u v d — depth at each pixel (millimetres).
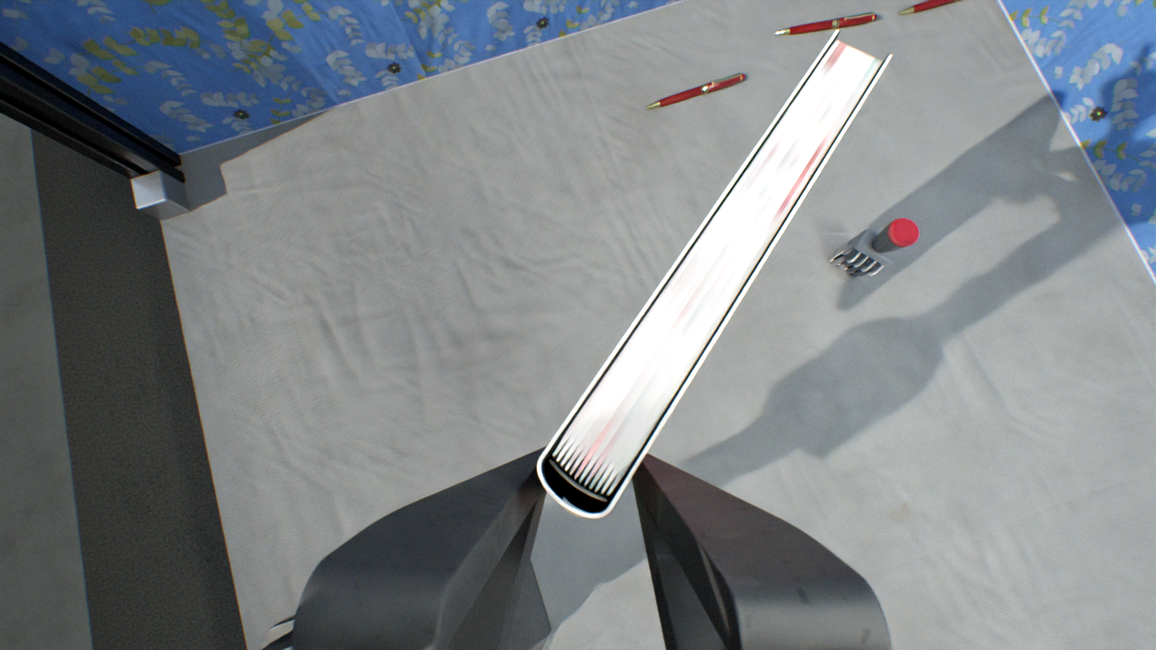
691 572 83
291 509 542
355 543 74
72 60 461
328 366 568
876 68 136
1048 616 518
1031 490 540
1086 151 602
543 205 600
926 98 621
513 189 604
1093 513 535
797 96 132
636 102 623
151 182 570
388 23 534
